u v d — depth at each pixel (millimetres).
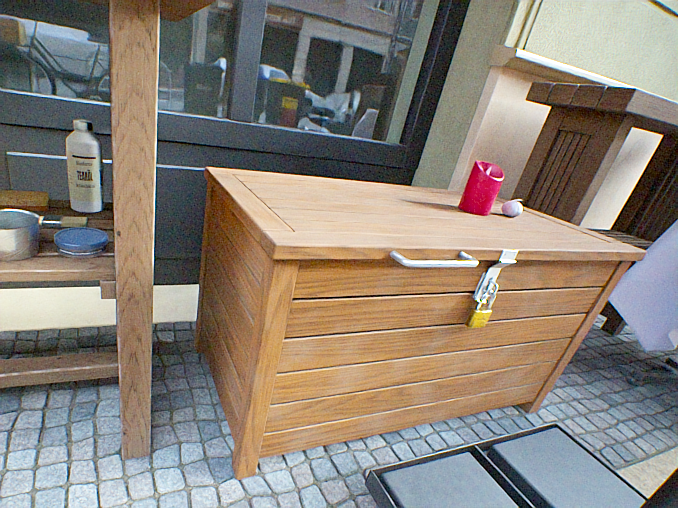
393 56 2255
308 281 654
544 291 917
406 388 910
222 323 932
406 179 1715
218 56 2576
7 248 610
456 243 733
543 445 871
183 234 1474
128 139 545
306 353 736
